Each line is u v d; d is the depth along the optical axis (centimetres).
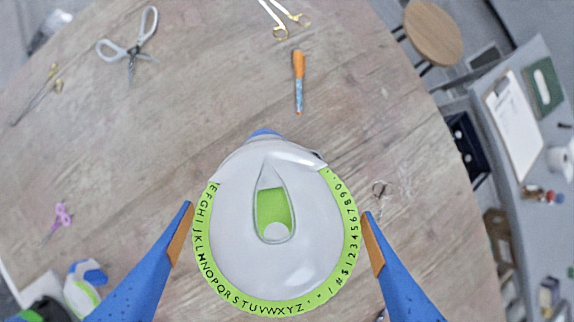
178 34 44.2
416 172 47.2
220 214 11.4
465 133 108.9
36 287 39.5
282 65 45.5
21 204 41.0
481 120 52.7
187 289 44.0
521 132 50.8
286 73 45.5
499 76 50.9
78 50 42.4
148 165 43.8
